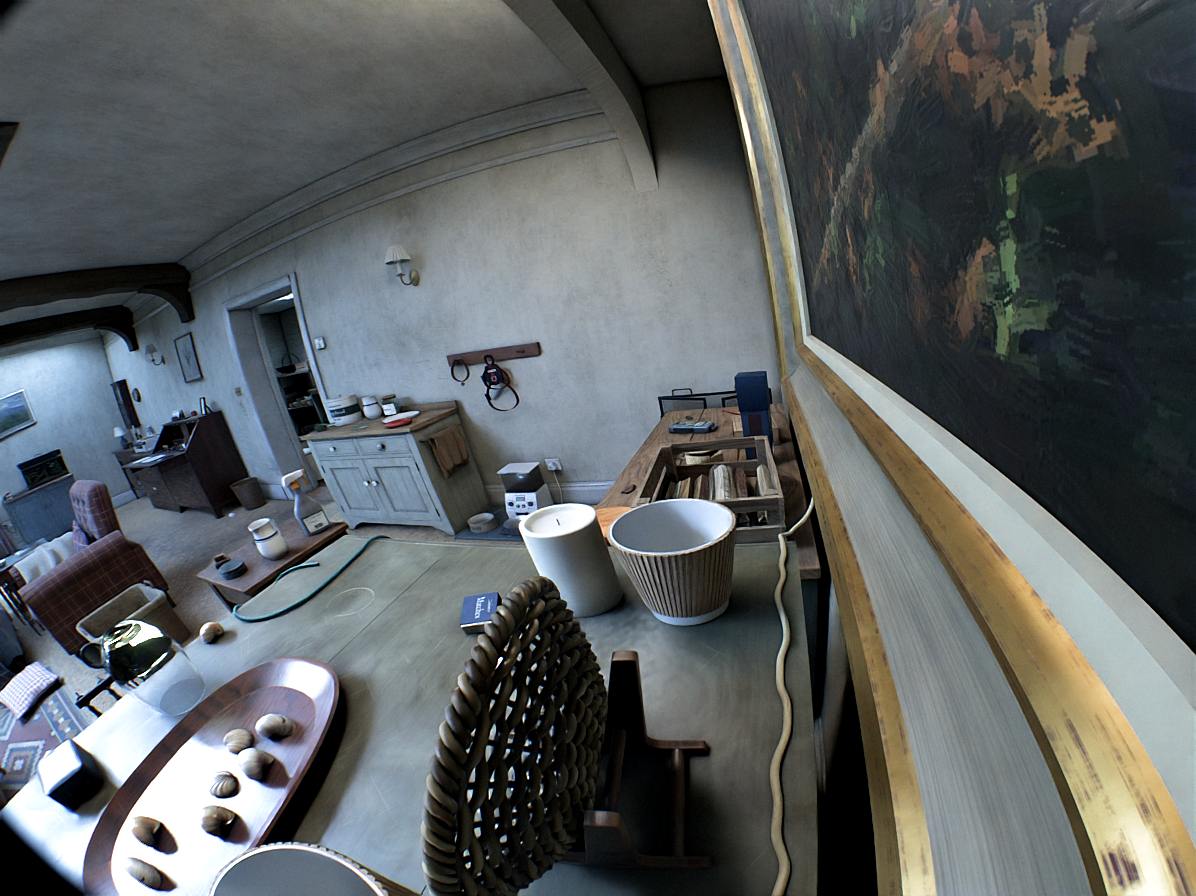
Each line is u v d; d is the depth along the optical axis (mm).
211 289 2489
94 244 1282
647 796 191
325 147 1617
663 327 2240
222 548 2182
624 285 2183
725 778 203
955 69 71
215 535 2388
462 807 77
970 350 114
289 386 5569
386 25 834
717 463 1024
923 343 151
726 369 2280
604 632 365
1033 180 65
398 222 2171
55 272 1225
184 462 2493
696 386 2331
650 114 1839
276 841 100
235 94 850
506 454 2623
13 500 1503
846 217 226
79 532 1104
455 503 2403
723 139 1857
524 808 90
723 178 1934
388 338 2443
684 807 176
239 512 2850
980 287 100
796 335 510
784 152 406
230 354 2676
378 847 124
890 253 167
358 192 2118
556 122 1887
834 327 337
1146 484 51
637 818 173
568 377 2396
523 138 1938
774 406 1704
